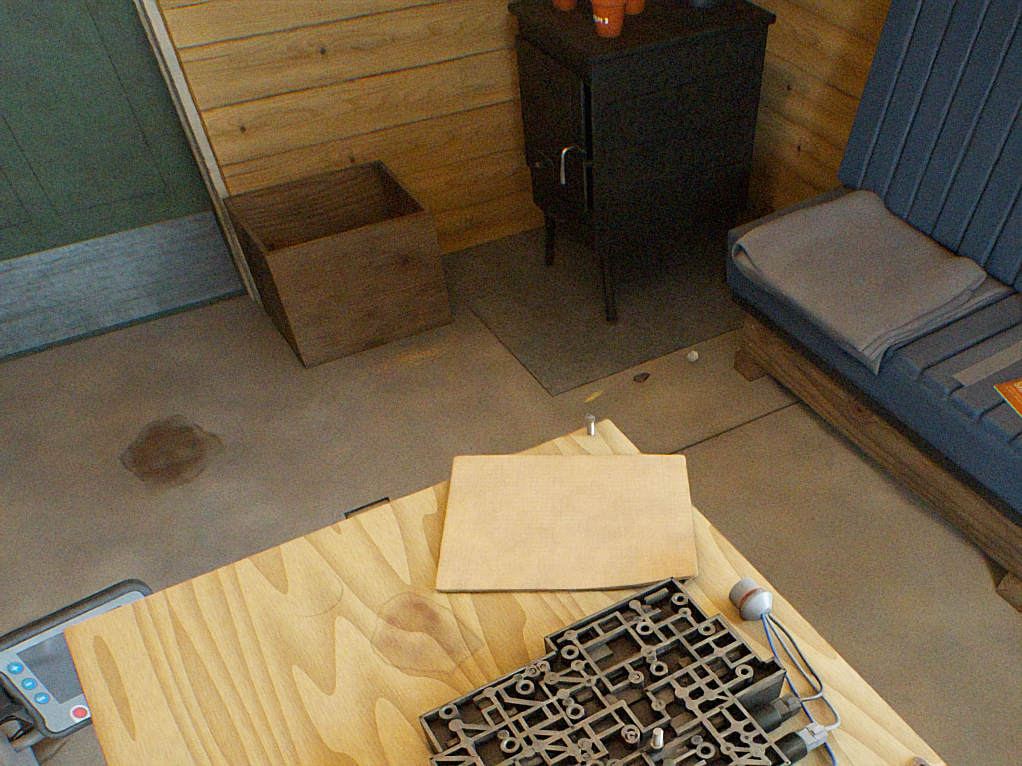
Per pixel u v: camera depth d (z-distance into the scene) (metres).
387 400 2.450
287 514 2.168
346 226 2.641
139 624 0.800
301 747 0.725
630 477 0.928
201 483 2.230
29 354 2.525
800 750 0.705
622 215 2.452
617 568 0.846
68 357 2.540
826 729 0.727
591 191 2.525
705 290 2.822
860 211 2.217
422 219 2.394
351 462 2.290
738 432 2.399
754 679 0.738
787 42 2.506
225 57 2.201
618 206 2.423
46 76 2.103
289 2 2.192
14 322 2.444
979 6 1.864
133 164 2.329
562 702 0.705
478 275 2.847
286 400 2.441
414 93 2.508
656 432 2.391
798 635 0.808
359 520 0.887
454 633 0.801
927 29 1.978
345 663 0.778
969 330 1.980
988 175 1.985
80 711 1.433
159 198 2.422
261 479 2.243
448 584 0.830
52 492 2.198
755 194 2.919
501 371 2.543
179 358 2.548
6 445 2.302
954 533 2.179
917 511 2.224
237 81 2.252
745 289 2.312
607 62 2.109
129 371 2.506
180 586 0.828
